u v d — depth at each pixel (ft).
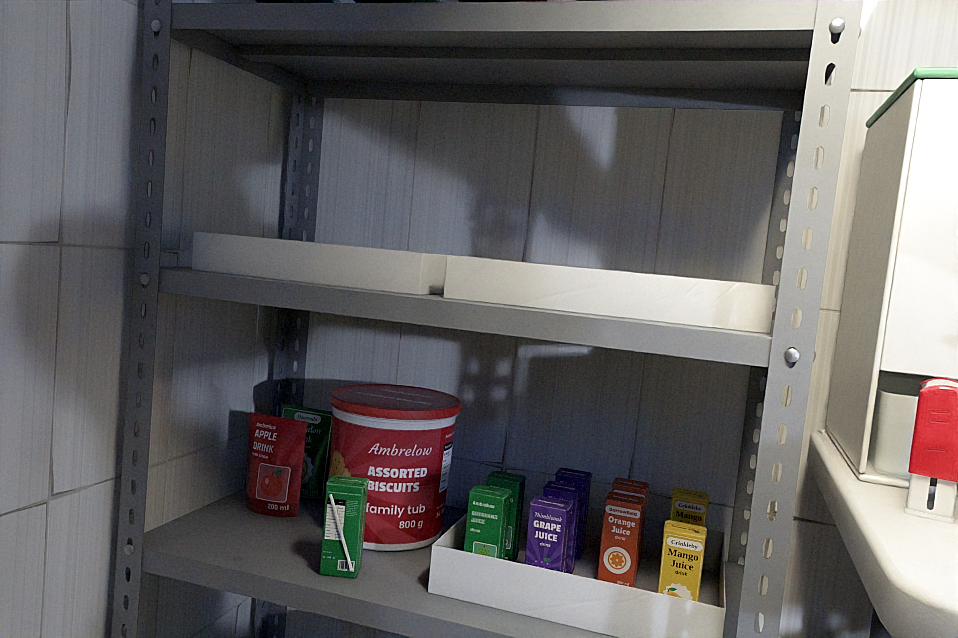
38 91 2.773
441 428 3.494
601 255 3.851
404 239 4.168
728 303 2.653
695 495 3.417
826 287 3.551
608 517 3.249
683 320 2.700
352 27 2.854
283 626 4.521
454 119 4.043
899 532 2.093
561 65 3.256
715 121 3.654
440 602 3.016
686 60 3.023
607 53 3.112
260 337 4.264
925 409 2.242
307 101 4.280
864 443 2.587
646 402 3.826
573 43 3.087
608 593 2.871
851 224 3.505
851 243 3.330
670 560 2.936
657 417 3.814
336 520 3.123
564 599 2.922
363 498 3.152
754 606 2.533
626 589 2.850
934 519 2.244
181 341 3.643
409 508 3.451
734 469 3.718
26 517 2.934
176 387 3.648
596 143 3.827
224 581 3.165
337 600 3.011
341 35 3.292
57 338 2.972
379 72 3.920
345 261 3.083
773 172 3.591
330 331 4.336
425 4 2.763
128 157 3.203
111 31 3.053
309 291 2.972
